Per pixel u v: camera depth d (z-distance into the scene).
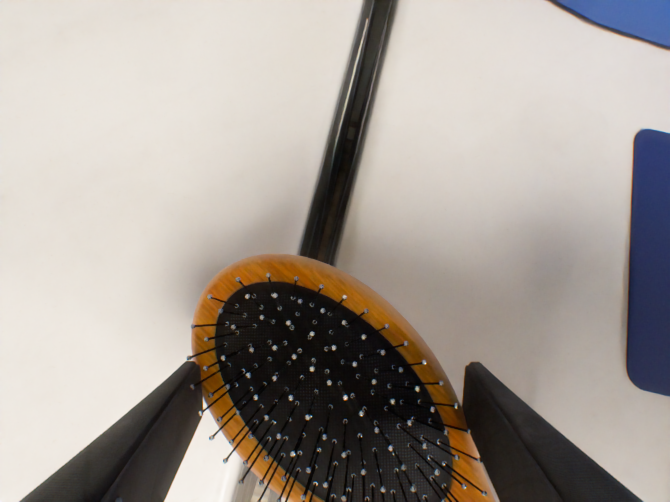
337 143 0.367
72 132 0.211
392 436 0.119
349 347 0.124
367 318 0.128
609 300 0.212
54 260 0.195
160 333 0.190
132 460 0.086
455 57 0.240
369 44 0.947
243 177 0.212
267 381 0.123
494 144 0.229
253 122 0.220
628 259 0.218
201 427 0.182
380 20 0.878
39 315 0.188
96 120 0.213
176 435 0.108
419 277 0.207
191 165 0.211
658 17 0.230
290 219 0.209
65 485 0.077
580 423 0.196
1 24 0.222
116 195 0.204
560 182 0.226
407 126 0.227
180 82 0.222
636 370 0.202
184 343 0.190
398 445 0.119
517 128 0.232
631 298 0.211
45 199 0.201
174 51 0.227
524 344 0.203
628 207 0.226
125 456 0.086
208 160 0.213
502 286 0.209
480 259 0.212
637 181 0.228
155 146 0.212
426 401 0.120
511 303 0.207
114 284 0.194
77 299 0.191
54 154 0.207
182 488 0.176
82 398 0.181
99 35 0.225
